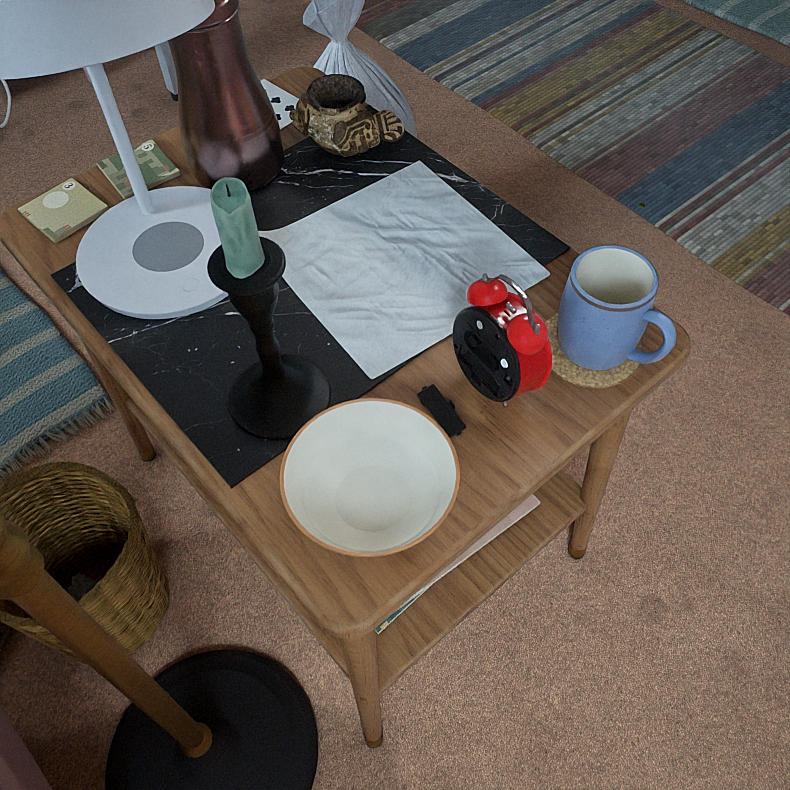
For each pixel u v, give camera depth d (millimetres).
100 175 925
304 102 878
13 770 835
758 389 1366
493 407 730
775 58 1917
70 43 549
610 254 713
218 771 981
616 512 1238
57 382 1387
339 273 824
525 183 1679
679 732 1054
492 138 1766
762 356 1407
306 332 781
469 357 730
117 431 1339
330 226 865
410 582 635
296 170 920
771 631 1128
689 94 1837
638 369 752
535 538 1023
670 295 1493
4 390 1382
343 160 929
